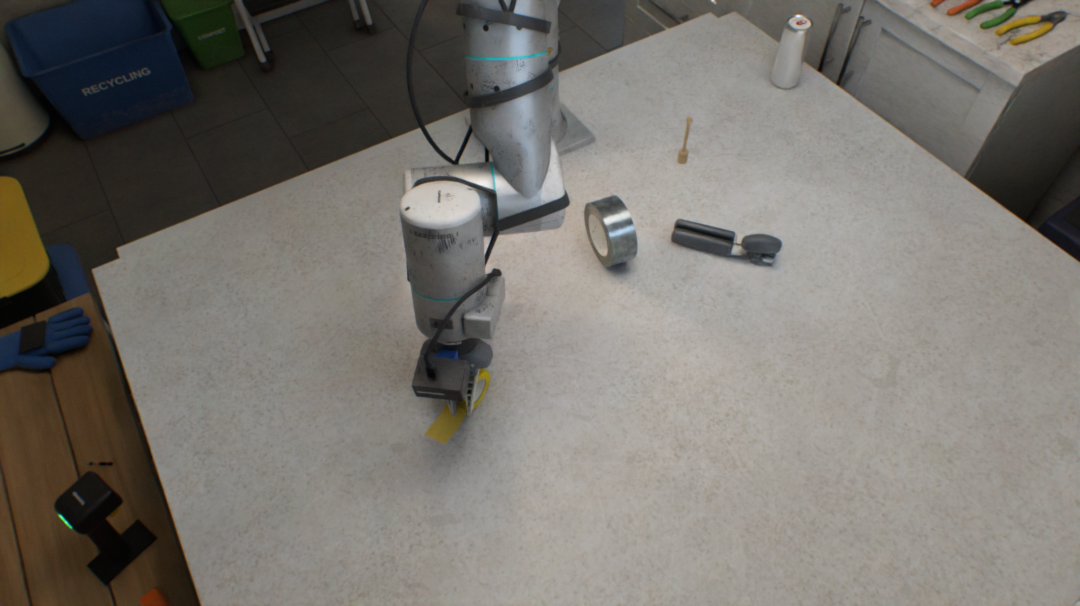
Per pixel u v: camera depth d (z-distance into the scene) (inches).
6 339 61.53
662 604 39.47
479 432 45.62
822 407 46.24
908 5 59.41
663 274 52.70
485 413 46.38
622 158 59.82
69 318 62.68
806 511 42.33
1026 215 82.73
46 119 105.15
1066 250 66.32
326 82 111.82
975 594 39.50
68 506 46.04
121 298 52.24
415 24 33.94
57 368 60.94
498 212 38.88
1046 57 54.99
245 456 44.93
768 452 44.51
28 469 55.68
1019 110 59.50
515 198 38.78
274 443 45.41
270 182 99.34
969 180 64.37
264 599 39.96
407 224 35.14
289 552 41.44
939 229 54.77
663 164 59.33
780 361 48.27
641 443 45.00
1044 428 45.14
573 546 41.37
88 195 98.47
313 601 39.86
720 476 43.67
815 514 42.22
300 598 39.96
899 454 44.30
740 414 46.05
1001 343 48.80
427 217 34.56
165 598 49.27
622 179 58.40
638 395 46.96
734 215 55.93
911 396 46.59
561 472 43.98
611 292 51.83
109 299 52.20
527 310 51.03
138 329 50.63
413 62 114.40
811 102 63.53
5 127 99.58
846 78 69.24
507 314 50.86
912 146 60.08
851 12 65.52
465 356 40.95
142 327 50.73
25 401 59.15
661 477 43.69
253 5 107.28
